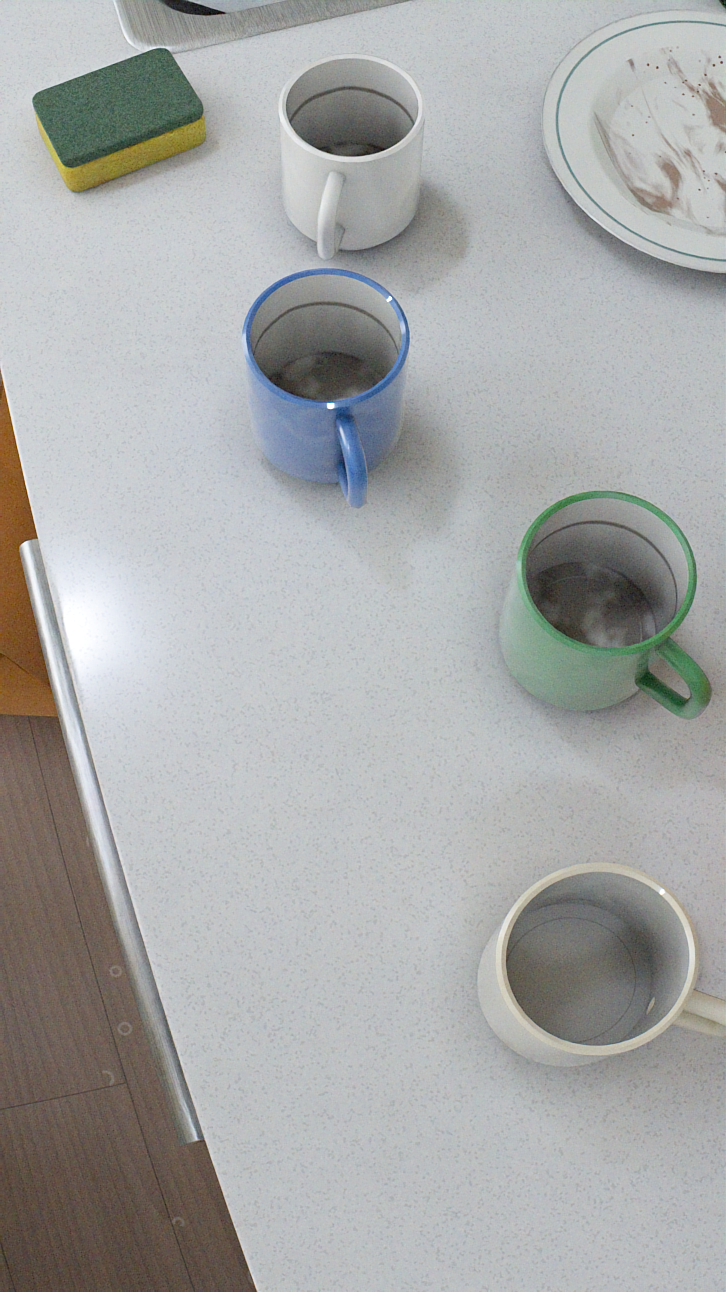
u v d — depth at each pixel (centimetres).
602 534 64.7
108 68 88.3
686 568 59.6
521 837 59.5
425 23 95.6
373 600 67.9
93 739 62.7
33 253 82.5
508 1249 46.0
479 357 77.8
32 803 142.5
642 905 51.9
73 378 76.7
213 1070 51.9
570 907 55.6
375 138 85.3
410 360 77.6
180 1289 105.6
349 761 62.2
